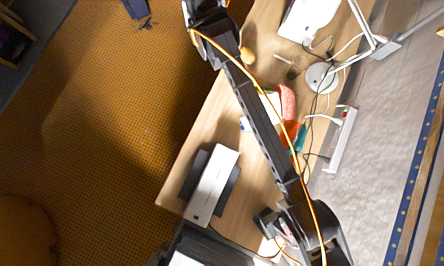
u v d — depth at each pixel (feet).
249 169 2.843
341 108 3.064
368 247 1.610
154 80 5.614
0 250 3.669
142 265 4.789
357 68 3.138
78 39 5.804
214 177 2.586
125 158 5.226
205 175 2.589
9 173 5.122
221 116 2.973
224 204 2.658
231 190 2.691
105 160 5.210
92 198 5.041
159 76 5.636
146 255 4.828
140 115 5.432
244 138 2.920
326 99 3.041
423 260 1.189
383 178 1.764
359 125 2.439
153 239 4.892
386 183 1.712
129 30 5.876
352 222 1.880
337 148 2.511
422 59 1.937
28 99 5.471
